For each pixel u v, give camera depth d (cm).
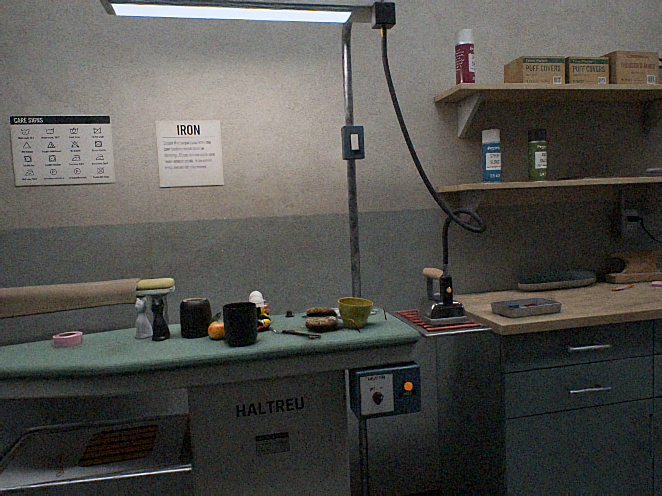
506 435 151.3
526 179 202.8
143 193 172.4
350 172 173.6
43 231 166.6
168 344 134.1
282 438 135.8
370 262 191.2
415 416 199.2
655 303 165.4
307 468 137.9
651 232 217.1
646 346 159.9
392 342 133.3
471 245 199.5
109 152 169.0
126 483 177.4
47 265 167.5
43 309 151.5
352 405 137.7
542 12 199.6
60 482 120.6
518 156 201.4
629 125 211.3
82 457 134.2
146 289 157.5
